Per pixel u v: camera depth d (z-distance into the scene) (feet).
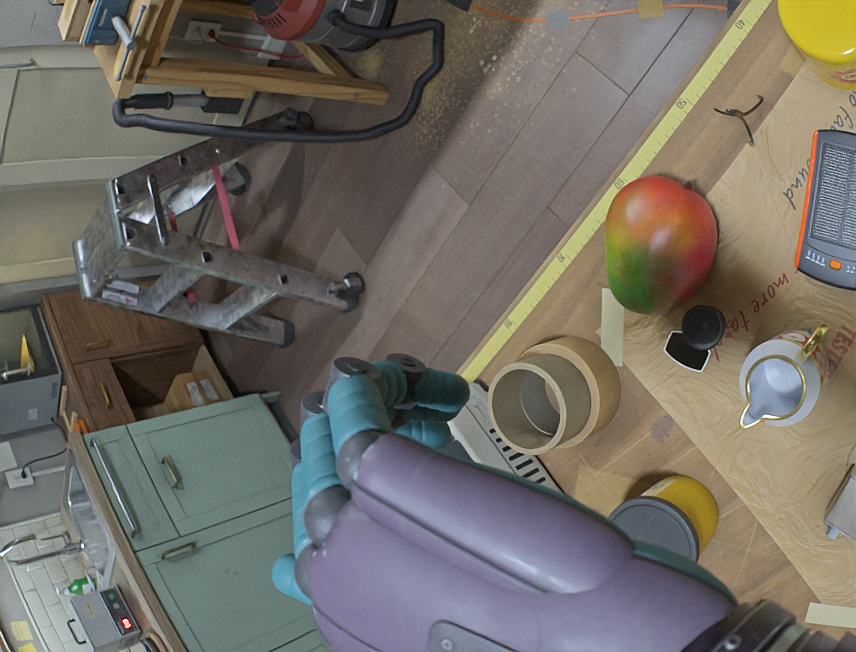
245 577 6.281
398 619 0.452
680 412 1.961
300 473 0.654
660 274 1.689
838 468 1.618
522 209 5.555
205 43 6.720
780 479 1.752
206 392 8.617
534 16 5.152
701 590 0.382
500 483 0.444
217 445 7.241
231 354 9.074
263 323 7.671
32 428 7.861
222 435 7.373
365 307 7.047
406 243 6.516
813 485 1.677
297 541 0.570
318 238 7.423
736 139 1.716
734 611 0.377
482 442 2.237
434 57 5.807
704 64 1.734
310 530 0.509
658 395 2.007
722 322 1.703
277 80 5.363
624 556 0.405
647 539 1.793
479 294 5.998
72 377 7.300
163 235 5.641
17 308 7.565
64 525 7.195
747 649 0.331
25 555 6.597
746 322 1.780
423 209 6.304
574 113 5.074
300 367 7.991
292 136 5.487
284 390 8.298
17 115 5.810
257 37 7.070
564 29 4.990
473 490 0.439
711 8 4.122
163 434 6.952
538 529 0.416
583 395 1.968
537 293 2.265
